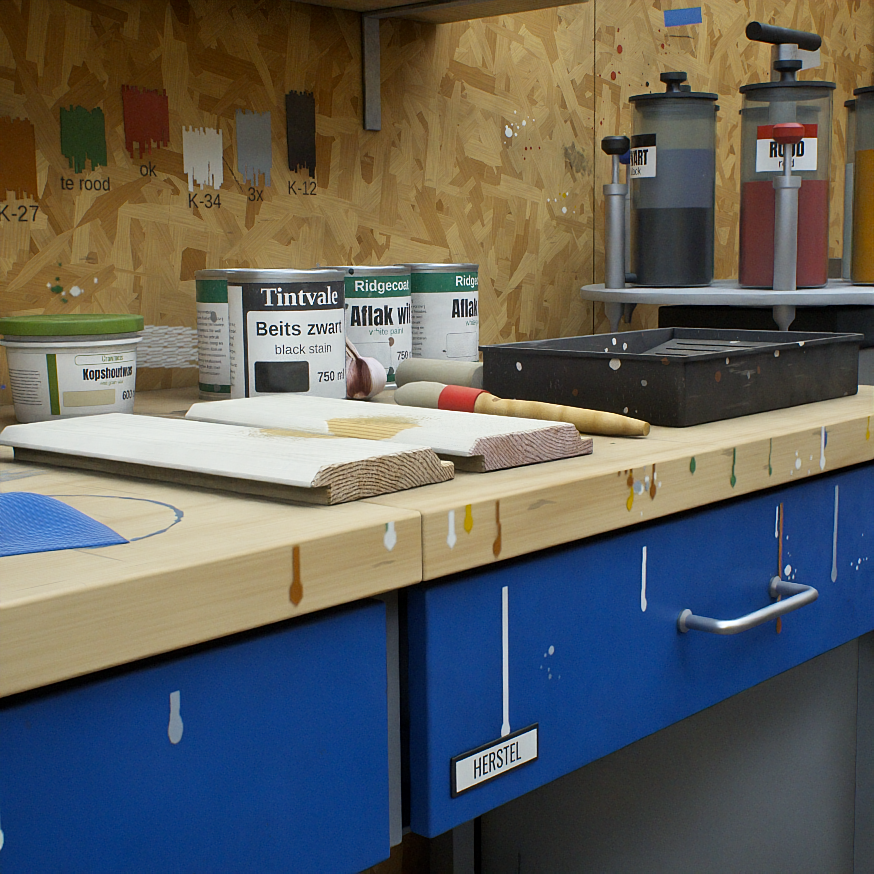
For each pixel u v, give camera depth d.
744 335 1.375
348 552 0.726
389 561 0.749
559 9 1.864
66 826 0.626
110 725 0.639
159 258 1.420
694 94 1.662
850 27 2.469
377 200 1.642
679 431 1.068
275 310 1.159
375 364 1.282
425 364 1.306
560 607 0.887
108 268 1.376
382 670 0.770
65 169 1.332
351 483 0.793
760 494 1.071
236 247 1.492
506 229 1.820
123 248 1.387
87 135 1.345
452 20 1.664
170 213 1.425
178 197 1.431
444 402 1.132
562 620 0.890
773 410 1.191
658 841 1.661
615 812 1.698
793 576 1.113
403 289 1.398
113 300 1.383
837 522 1.164
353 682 0.754
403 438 0.919
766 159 1.584
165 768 0.664
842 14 2.444
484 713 0.839
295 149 1.540
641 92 2.019
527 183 1.844
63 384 1.132
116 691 0.640
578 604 0.901
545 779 0.890
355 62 1.598
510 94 1.804
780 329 1.573
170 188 1.423
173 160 1.423
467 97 1.744
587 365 1.138
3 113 1.280
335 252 1.599
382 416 0.993
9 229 1.294
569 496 0.864
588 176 1.942
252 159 1.496
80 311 1.356
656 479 0.935
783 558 1.100
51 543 0.689
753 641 1.075
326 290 1.172
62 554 0.668
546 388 1.168
